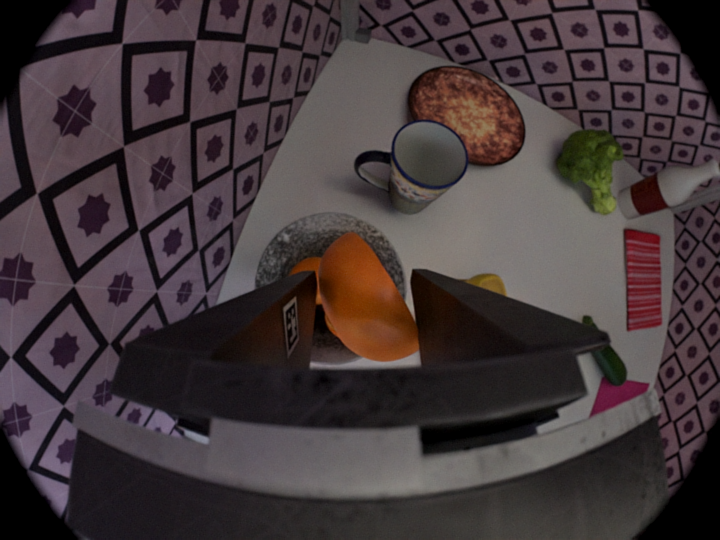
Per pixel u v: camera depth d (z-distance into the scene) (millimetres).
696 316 327
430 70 440
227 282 424
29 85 53
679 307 394
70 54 70
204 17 160
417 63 479
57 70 68
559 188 452
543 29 302
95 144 128
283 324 74
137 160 178
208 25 171
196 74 196
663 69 196
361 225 330
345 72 473
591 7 201
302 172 447
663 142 332
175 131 208
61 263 127
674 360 363
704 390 232
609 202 393
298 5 279
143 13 103
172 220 256
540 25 298
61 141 98
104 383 190
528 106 474
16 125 57
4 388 67
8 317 79
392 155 290
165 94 174
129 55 117
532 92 462
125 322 217
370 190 444
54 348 125
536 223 443
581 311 425
